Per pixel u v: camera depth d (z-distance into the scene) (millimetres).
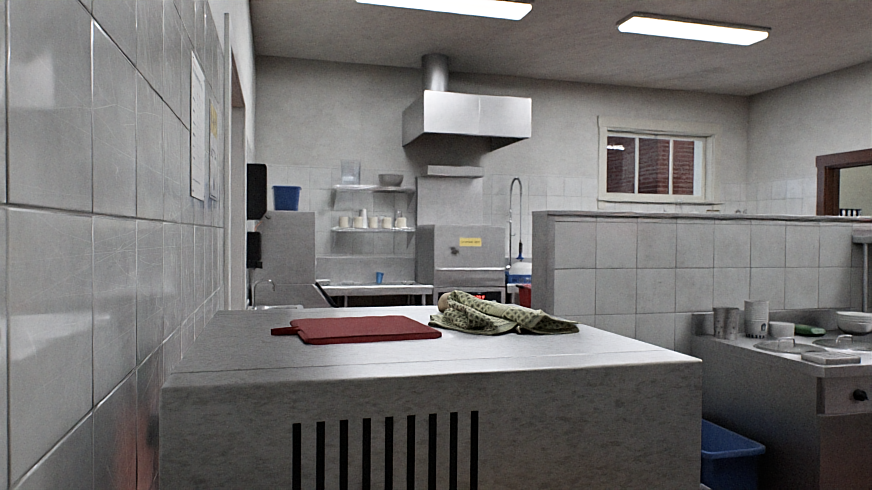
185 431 539
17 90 437
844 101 5759
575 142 6375
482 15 4478
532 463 628
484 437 614
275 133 5574
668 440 671
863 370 2119
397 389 589
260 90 5531
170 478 537
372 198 5824
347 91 5738
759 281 2846
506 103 5184
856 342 2518
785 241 2883
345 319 913
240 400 551
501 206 6173
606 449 651
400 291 5138
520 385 623
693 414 679
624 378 655
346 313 1046
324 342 751
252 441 554
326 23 4679
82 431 589
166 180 1036
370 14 4479
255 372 596
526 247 6255
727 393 2517
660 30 4560
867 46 5113
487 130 5144
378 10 4398
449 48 5276
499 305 969
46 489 496
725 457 2173
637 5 4256
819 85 6025
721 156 6857
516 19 4554
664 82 6365
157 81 954
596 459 648
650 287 2692
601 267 2626
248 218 3594
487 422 614
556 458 635
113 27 695
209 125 1699
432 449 599
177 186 1153
